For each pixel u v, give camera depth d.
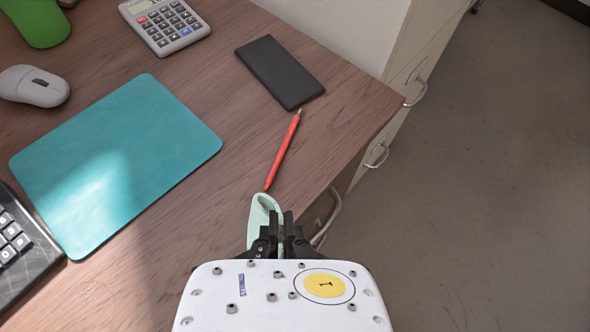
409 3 0.422
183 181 0.414
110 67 0.500
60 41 0.517
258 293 0.148
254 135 0.451
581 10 1.776
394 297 1.061
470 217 1.205
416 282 1.086
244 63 0.507
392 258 1.122
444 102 1.466
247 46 0.518
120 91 0.473
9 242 0.351
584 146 1.387
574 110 1.485
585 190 1.281
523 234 1.181
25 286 0.335
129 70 0.498
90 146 0.427
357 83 0.504
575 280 1.104
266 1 0.608
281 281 0.158
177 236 0.380
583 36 1.759
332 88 0.497
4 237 0.350
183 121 0.452
